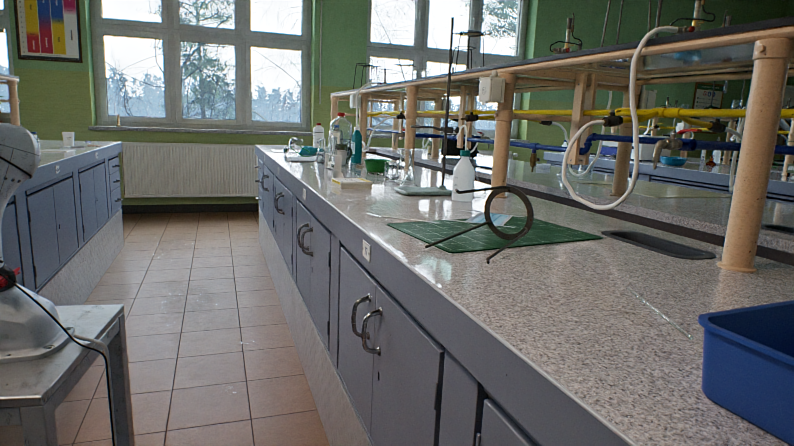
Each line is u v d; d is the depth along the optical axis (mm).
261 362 2375
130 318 2802
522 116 1836
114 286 3297
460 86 2731
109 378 923
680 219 1619
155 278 3495
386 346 1141
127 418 1114
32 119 5151
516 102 7200
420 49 6601
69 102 5232
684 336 655
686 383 530
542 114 2066
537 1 6787
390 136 6422
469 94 2695
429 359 906
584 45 7157
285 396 2095
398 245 1074
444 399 849
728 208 1846
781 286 894
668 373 551
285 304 2899
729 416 470
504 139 1812
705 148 1221
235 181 5834
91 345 914
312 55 6056
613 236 1247
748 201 960
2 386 747
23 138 857
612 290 833
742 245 976
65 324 955
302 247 1992
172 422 1878
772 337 547
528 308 734
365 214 1409
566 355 587
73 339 889
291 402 2052
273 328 2763
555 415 524
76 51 5156
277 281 3269
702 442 428
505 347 615
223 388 2132
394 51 6493
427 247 1051
